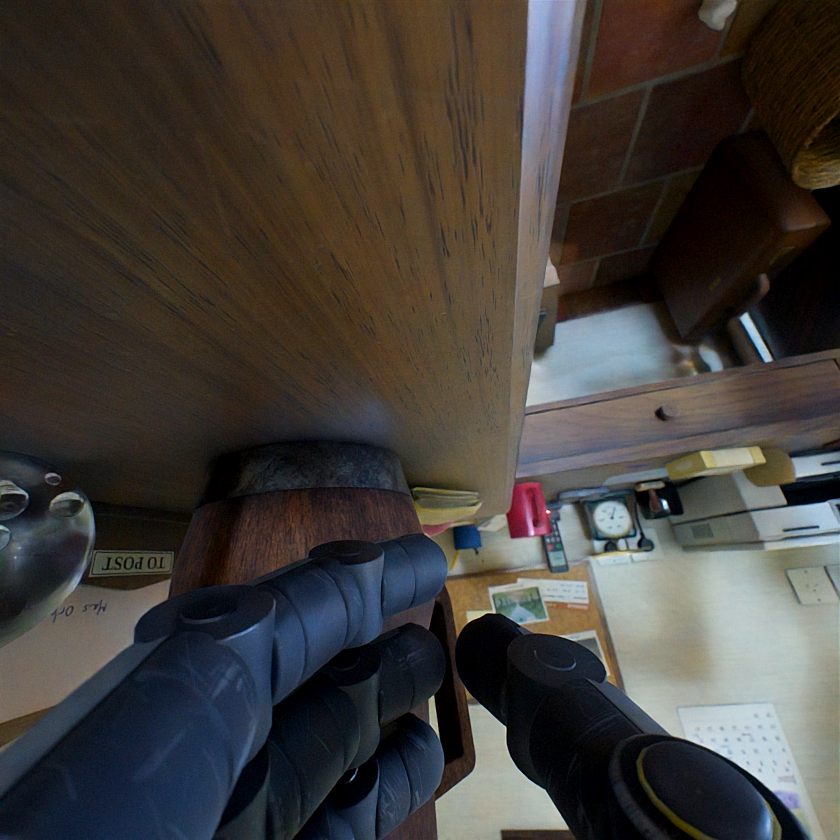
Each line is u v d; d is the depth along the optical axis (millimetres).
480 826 957
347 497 168
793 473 661
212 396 129
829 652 922
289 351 109
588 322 1371
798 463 734
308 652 78
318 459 174
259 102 52
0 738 264
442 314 101
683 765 67
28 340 92
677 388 708
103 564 235
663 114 857
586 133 878
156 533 276
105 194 62
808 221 796
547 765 85
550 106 59
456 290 93
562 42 52
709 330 1149
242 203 66
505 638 116
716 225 973
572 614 1057
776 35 692
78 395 119
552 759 84
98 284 79
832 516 694
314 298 90
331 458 176
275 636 73
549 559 1021
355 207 69
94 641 256
